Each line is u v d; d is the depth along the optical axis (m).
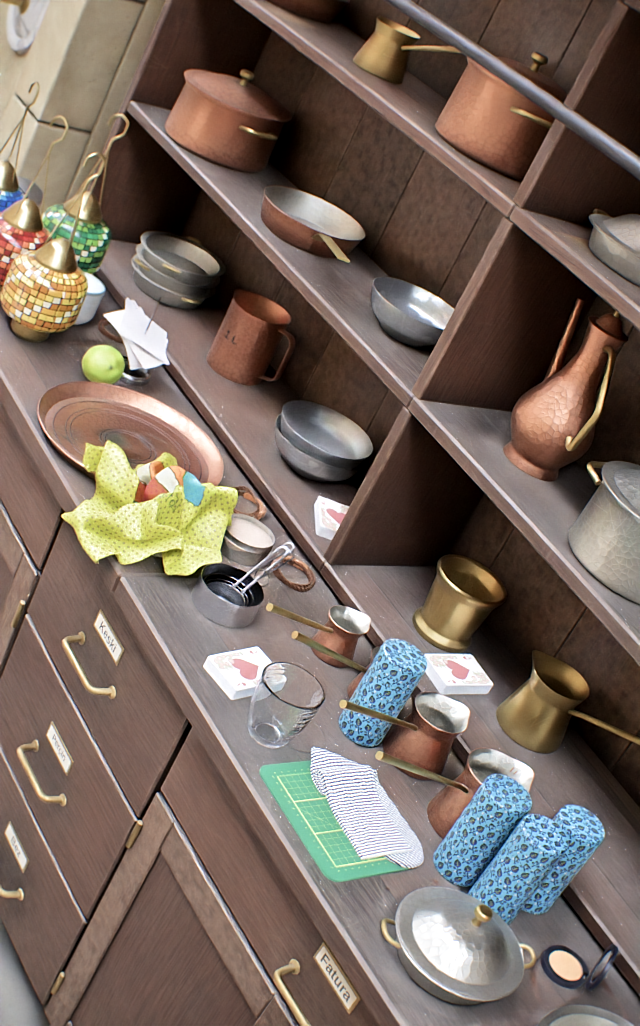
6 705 2.090
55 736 1.960
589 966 1.531
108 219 2.622
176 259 2.565
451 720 1.724
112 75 2.863
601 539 1.613
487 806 1.506
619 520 1.595
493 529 2.041
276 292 2.478
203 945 1.665
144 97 2.484
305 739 1.668
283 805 1.543
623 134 1.713
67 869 1.929
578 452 1.776
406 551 2.049
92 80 2.847
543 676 1.845
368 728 1.690
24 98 2.903
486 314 1.804
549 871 1.486
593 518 1.631
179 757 1.711
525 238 1.748
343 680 1.808
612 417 1.871
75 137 2.918
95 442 2.031
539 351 1.908
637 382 1.838
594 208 1.776
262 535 1.976
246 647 1.775
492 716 1.834
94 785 1.873
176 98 2.520
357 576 1.987
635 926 1.580
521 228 1.705
